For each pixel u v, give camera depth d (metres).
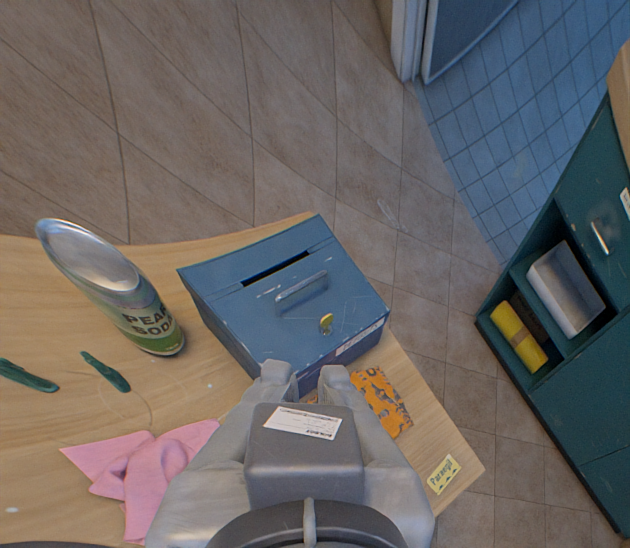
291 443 0.098
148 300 0.504
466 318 2.001
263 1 1.852
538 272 1.676
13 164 1.431
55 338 0.555
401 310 1.856
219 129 1.682
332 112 1.903
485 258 2.133
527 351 1.878
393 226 1.933
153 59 1.644
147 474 0.511
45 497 0.516
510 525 1.853
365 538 0.098
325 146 1.859
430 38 2.050
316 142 1.844
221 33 1.760
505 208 2.258
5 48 1.500
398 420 0.701
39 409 0.534
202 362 0.605
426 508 0.122
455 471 0.740
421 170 2.063
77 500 0.522
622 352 1.438
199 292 0.536
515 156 2.342
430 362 1.862
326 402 0.202
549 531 1.935
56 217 1.428
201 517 0.100
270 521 0.091
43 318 0.557
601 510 2.082
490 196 2.227
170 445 0.532
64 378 0.547
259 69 1.796
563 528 1.972
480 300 2.061
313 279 0.566
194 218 1.571
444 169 2.125
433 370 1.859
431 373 1.851
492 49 2.342
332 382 0.198
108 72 1.581
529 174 2.368
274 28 1.852
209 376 0.604
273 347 0.559
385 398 0.703
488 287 2.101
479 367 1.971
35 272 0.568
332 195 1.829
